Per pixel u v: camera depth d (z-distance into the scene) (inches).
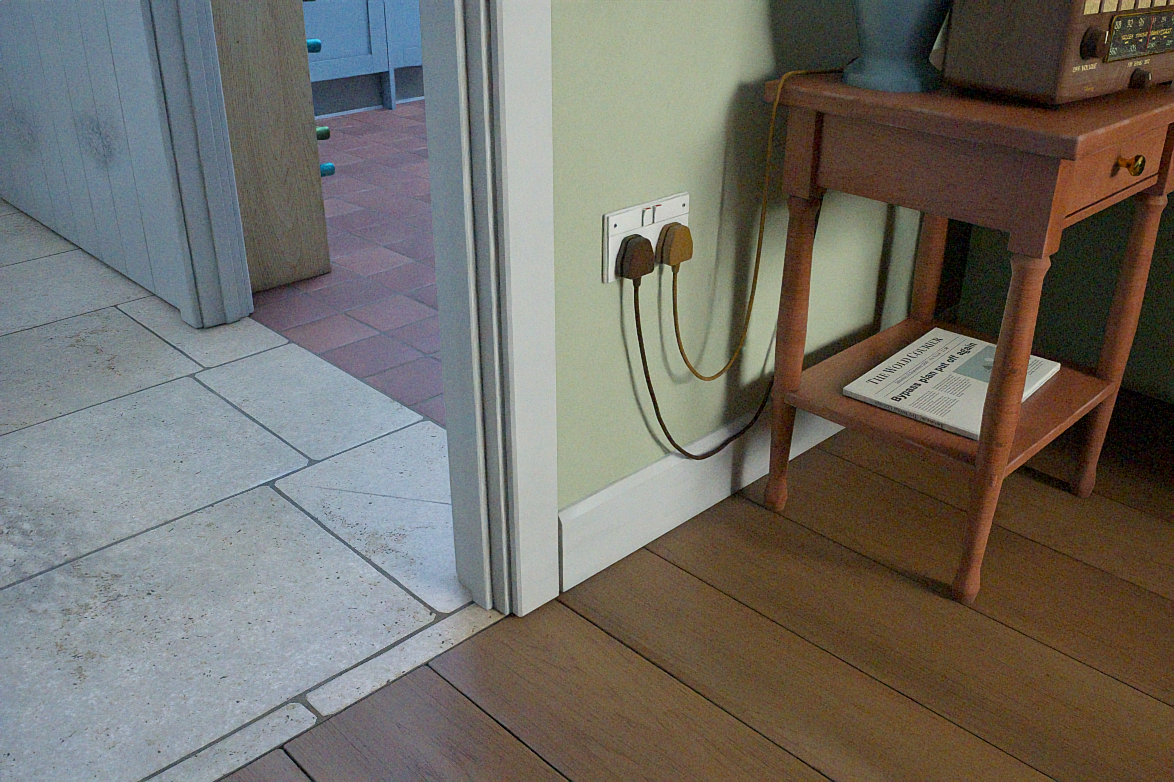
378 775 43.23
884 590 54.53
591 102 45.21
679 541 58.52
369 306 89.62
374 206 116.21
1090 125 42.73
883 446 68.16
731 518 60.60
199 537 58.65
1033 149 42.25
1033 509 61.42
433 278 95.70
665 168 49.98
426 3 41.87
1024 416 55.08
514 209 43.19
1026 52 44.74
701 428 59.34
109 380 76.62
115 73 82.79
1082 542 58.36
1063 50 43.47
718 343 57.79
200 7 76.31
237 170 87.40
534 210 43.99
